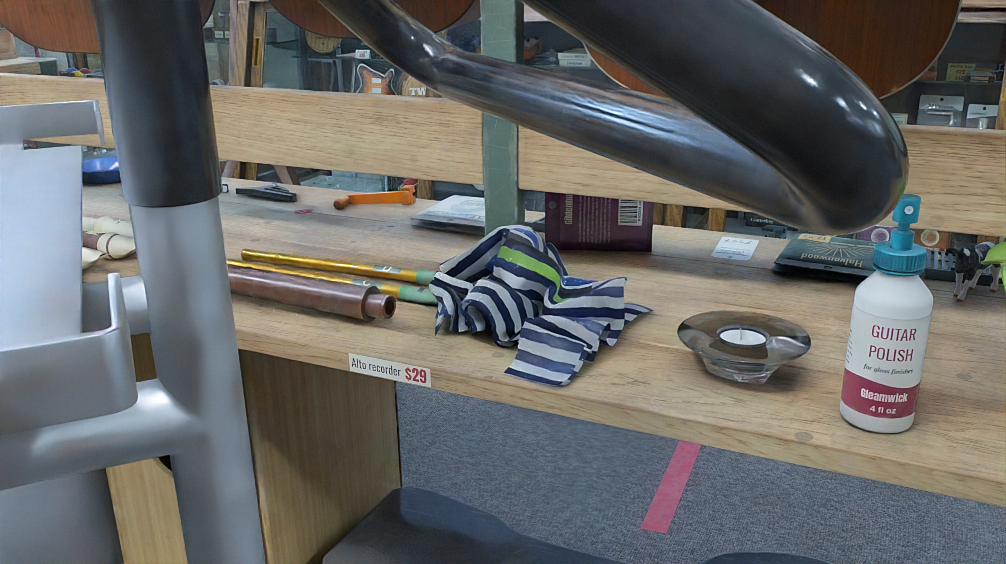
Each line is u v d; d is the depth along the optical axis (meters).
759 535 1.613
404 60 0.513
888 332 0.625
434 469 1.837
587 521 1.660
